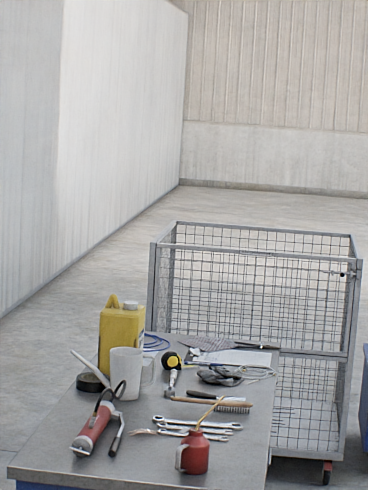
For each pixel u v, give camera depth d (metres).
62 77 8.967
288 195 17.700
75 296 8.583
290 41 17.689
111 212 11.937
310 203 16.672
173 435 2.952
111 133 11.528
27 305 8.136
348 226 14.110
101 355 3.436
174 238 5.398
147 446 2.848
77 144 9.820
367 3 17.404
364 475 4.891
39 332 7.308
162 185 16.206
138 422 3.047
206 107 18.086
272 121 17.968
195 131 18.167
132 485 2.591
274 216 14.694
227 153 18.161
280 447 4.717
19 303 8.149
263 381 3.554
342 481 4.803
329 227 13.881
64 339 7.160
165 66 15.444
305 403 5.413
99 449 2.799
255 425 3.081
